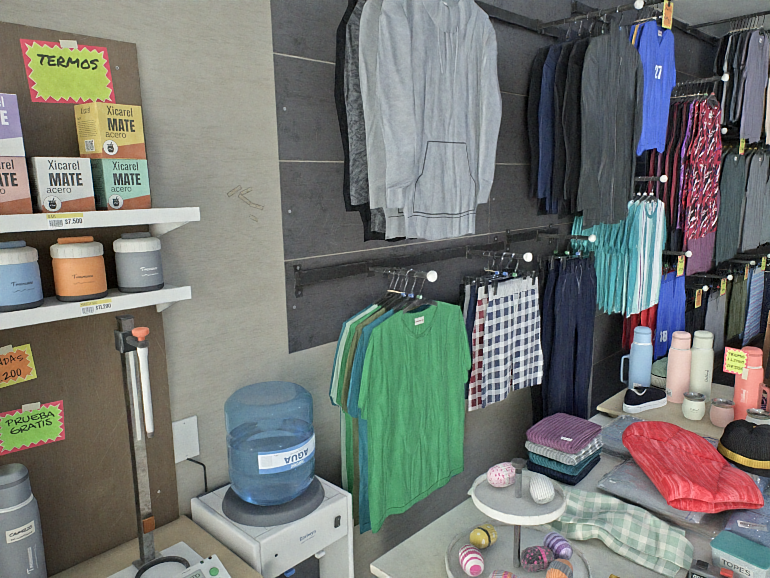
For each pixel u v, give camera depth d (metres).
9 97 1.101
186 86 1.493
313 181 1.813
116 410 1.450
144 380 1.254
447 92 1.734
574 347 2.834
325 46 1.786
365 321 1.778
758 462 2.021
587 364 2.828
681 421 2.482
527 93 2.612
